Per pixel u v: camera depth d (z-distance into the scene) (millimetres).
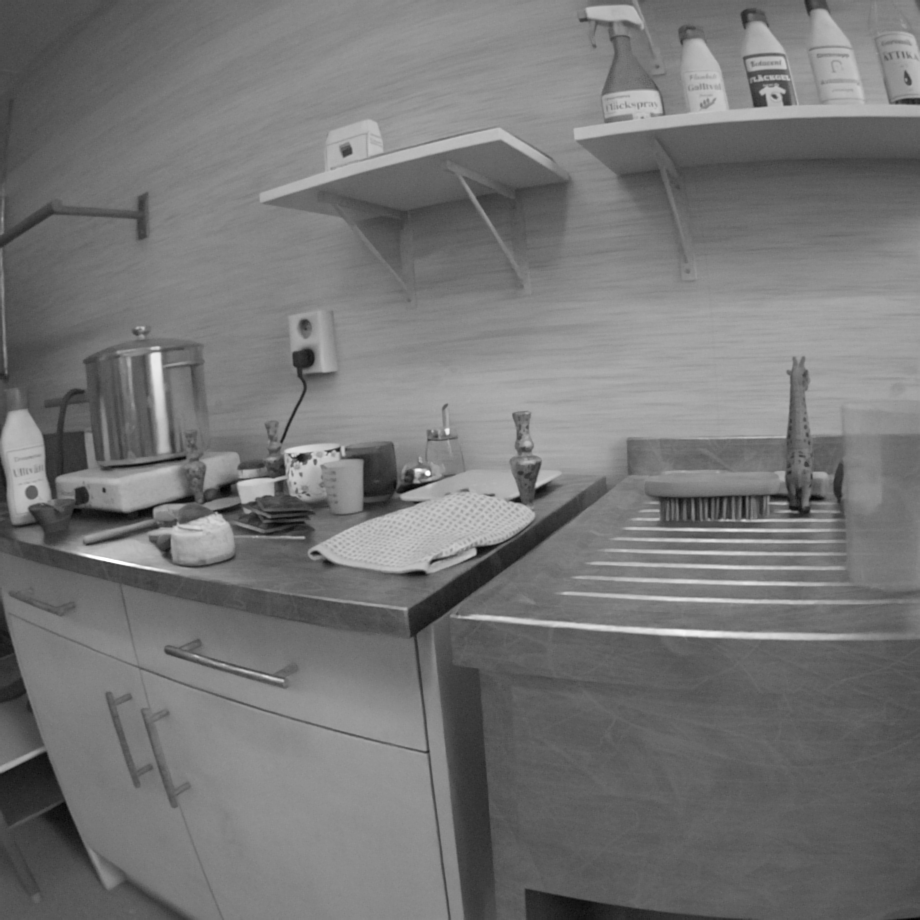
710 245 973
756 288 951
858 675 405
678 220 927
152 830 986
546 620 522
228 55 1365
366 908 749
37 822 1434
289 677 722
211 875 922
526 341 1148
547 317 1123
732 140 807
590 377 1105
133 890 1227
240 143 1380
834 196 861
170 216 1519
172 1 1439
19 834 1360
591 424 1117
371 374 1305
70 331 1801
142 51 1514
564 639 513
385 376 1291
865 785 411
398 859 700
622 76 856
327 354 1312
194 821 901
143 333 1188
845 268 875
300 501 937
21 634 1092
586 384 1110
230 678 775
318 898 792
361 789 703
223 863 891
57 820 1462
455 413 1233
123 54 1556
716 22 883
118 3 1555
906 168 789
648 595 562
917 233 803
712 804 477
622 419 1090
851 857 419
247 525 905
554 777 544
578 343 1105
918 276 816
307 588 652
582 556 705
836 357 907
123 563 782
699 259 986
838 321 896
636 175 1008
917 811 388
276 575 701
